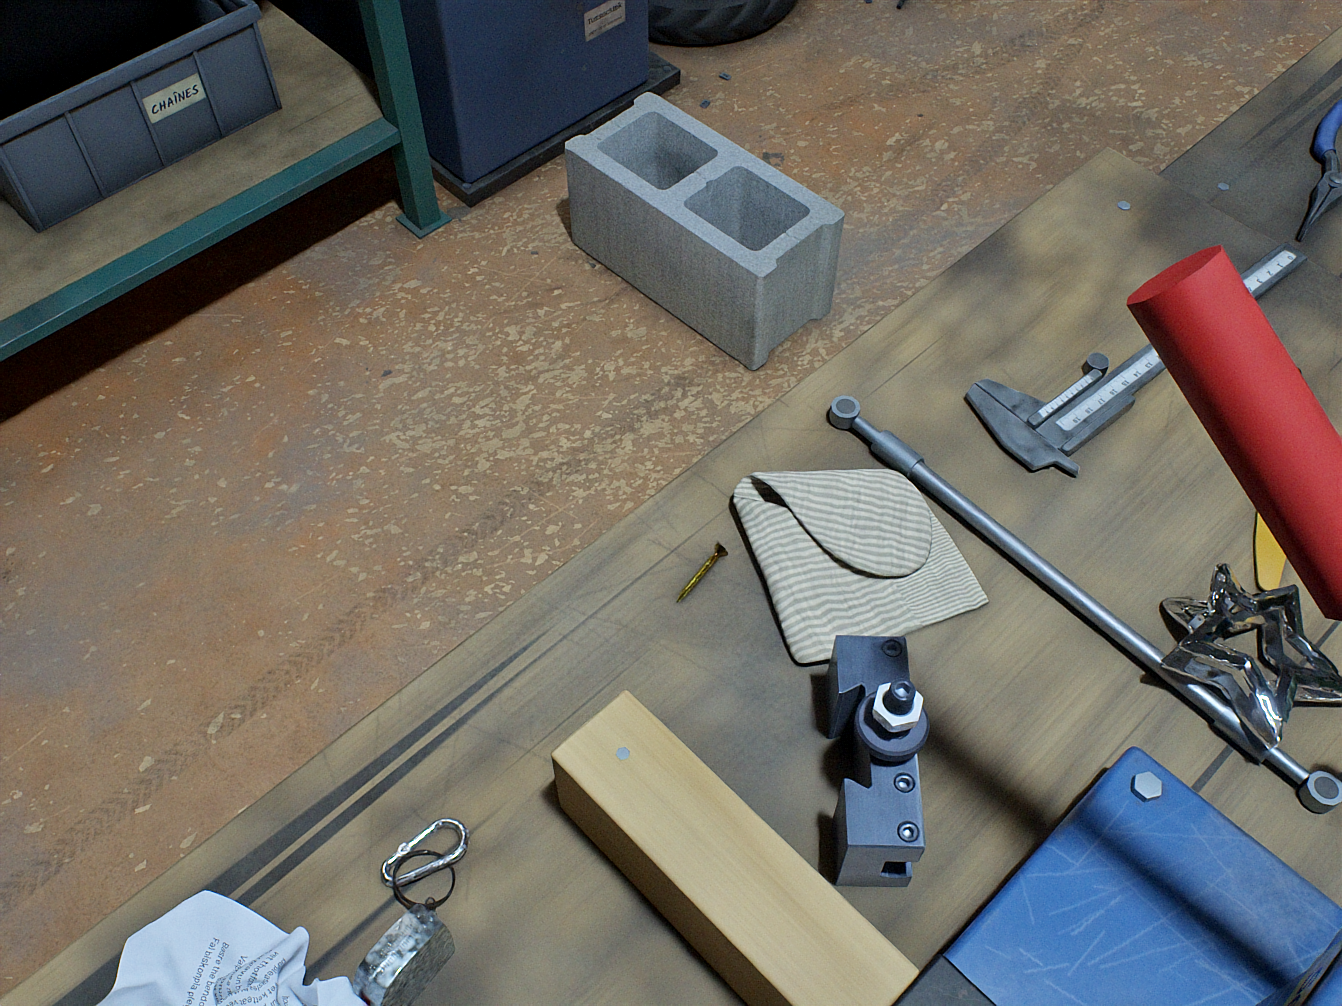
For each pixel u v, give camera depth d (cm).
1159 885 47.5
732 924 44.2
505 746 53.9
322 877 50.5
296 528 166.4
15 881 138.8
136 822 142.8
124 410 178.0
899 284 193.7
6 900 137.5
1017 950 46.1
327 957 48.7
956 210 203.6
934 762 53.6
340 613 158.9
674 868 45.3
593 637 57.0
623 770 47.5
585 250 196.7
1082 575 59.1
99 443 174.5
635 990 48.1
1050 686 55.7
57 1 182.1
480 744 53.9
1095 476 62.5
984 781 53.1
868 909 49.9
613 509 168.6
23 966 133.5
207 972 48.1
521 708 54.9
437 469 172.3
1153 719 54.8
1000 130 215.5
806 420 64.5
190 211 172.8
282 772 146.4
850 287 193.2
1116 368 66.0
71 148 166.1
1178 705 55.2
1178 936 46.4
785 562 57.7
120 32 191.6
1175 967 45.8
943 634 57.2
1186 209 74.0
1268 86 93.9
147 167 175.8
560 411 178.4
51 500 168.8
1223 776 53.3
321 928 49.3
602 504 169.1
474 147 196.6
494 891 50.2
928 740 54.2
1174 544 60.2
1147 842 48.5
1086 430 63.2
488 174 203.4
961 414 64.8
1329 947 31.8
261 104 182.9
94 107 164.9
